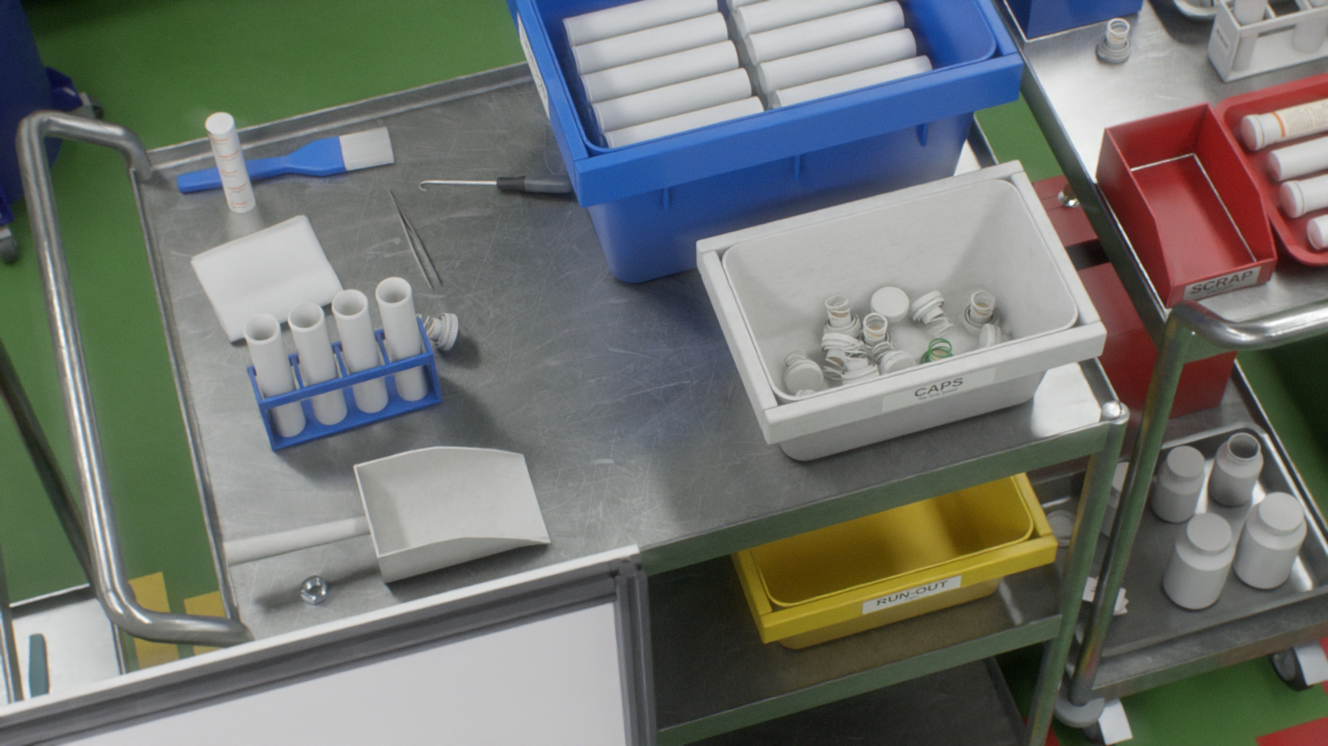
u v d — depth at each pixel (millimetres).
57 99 3262
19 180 3186
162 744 1427
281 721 1446
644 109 2031
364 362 1946
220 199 2159
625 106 2029
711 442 1990
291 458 1989
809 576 2304
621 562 1397
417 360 1958
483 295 2087
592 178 1894
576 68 2092
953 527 2334
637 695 1521
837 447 1964
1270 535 2604
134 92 3396
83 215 3263
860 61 2064
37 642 2663
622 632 1435
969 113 2013
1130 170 2060
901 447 1984
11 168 3160
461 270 2105
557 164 2176
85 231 3246
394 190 2161
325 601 1907
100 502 1824
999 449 1957
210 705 1364
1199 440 2761
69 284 1960
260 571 1925
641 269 2068
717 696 2234
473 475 1968
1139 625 2659
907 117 1955
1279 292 2072
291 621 1896
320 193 2161
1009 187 1983
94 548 1801
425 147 2191
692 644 2267
